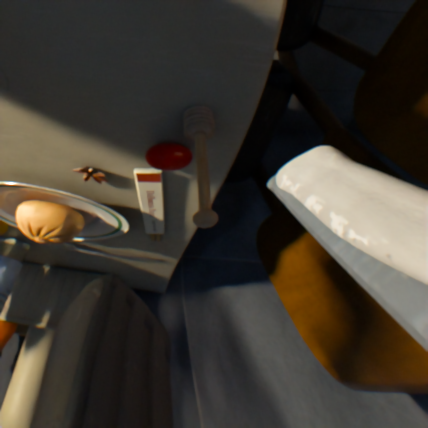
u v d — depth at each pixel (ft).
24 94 0.766
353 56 1.201
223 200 2.699
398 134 0.831
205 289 1.849
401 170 2.849
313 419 1.544
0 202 1.119
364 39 2.883
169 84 0.691
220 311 1.752
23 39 0.674
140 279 1.691
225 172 0.851
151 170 0.857
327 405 1.573
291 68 1.871
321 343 1.312
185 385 1.554
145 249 1.322
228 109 0.711
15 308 1.518
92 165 0.898
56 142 0.856
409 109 0.822
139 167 0.876
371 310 1.100
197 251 2.129
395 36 0.915
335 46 1.338
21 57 0.702
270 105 1.790
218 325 1.703
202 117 0.674
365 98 1.000
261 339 1.677
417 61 0.827
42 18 0.638
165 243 1.243
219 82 0.671
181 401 1.527
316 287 1.300
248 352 1.639
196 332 1.677
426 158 0.755
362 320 1.143
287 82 1.713
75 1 0.608
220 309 1.760
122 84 0.707
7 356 1.631
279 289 1.493
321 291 1.279
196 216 0.425
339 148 1.113
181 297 1.808
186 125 0.672
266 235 1.681
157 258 1.398
